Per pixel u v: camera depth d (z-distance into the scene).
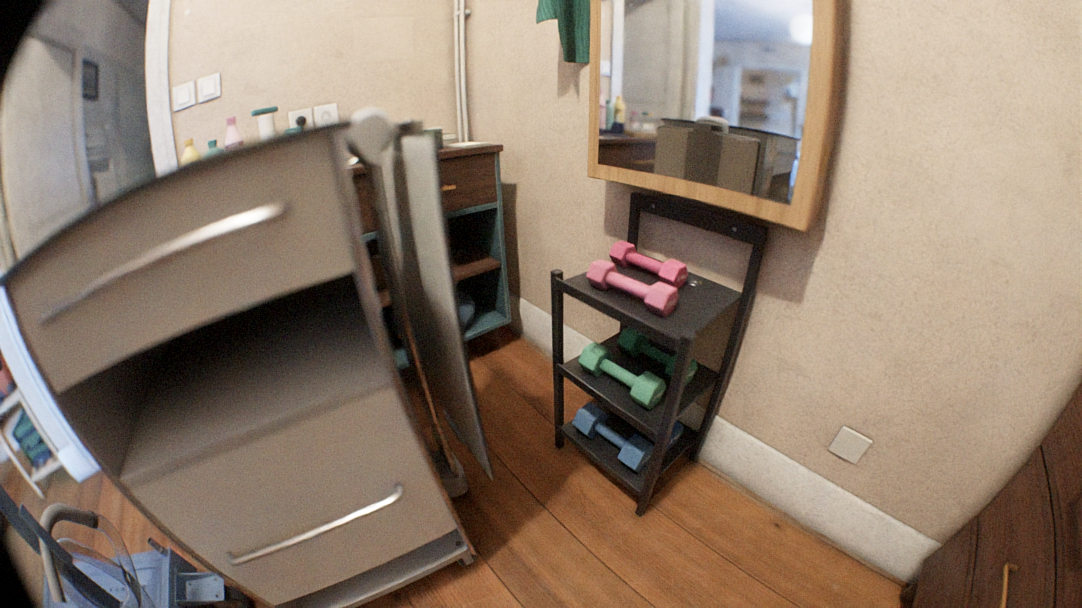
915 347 0.460
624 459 0.802
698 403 0.921
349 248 0.292
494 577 0.659
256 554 0.291
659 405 0.722
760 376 0.749
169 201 0.162
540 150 1.041
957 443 0.406
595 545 0.738
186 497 0.228
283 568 0.350
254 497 0.296
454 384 0.569
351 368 0.376
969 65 0.229
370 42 0.921
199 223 0.189
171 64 0.459
